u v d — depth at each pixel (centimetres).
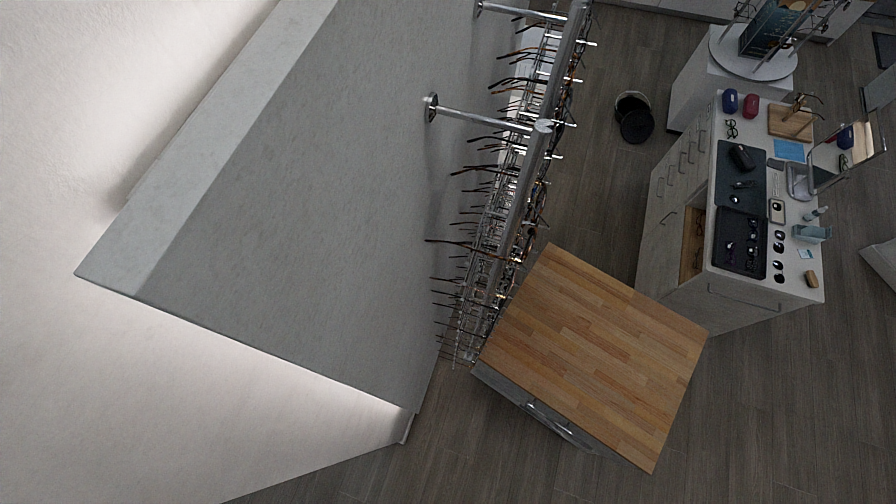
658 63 358.9
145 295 15.1
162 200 16.3
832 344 249.7
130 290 14.7
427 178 54.9
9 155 16.9
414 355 97.7
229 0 25.4
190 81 24.4
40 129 17.7
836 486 217.5
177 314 17.0
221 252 18.5
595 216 293.5
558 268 177.8
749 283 176.3
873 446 225.2
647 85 347.9
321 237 28.2
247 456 46.6
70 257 20.6
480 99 79.6
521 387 158.0
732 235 184.8
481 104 82.9
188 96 24.6
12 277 18.4
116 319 24.3
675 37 372.8
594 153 318.1
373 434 126.6
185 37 23.2
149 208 16.2
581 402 153.7
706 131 222.4
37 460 22.1
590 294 172.2
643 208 295.3
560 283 174.7
